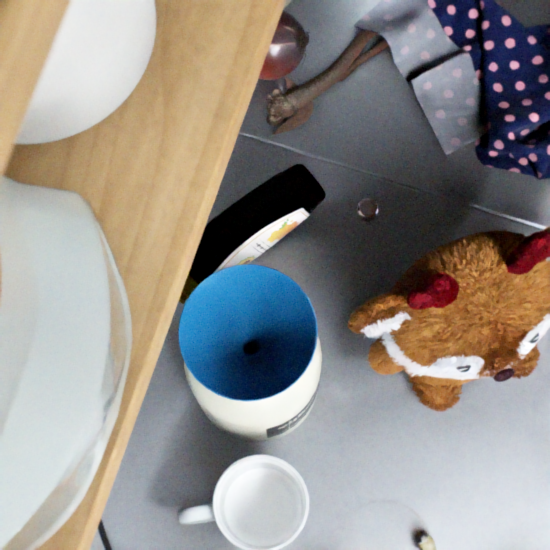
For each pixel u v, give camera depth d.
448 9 1.243
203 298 0.929
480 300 0.977
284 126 1.213
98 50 0.472
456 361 1.004
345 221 1.201
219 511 1.061
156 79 0.532
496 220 1.199
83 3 0.434
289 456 1.150
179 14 0.539
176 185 0.521
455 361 1.006
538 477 1.143
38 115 0.497
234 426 1.032
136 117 0.528
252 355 0.962
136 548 1.132
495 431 1.153
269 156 1.217
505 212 1.201
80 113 0.509
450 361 1.005
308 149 1.218
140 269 0.513
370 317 0.975
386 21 1.241
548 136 1.184
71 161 0.524
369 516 1.136
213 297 0.934
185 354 0.912
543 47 1.221
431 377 1.114
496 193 1.206
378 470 1.146
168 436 1.155
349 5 1.253
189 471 1.147
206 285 0.925
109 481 0.502
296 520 1.125
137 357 0.505
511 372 1.036
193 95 0.530
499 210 1.202
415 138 1.219
